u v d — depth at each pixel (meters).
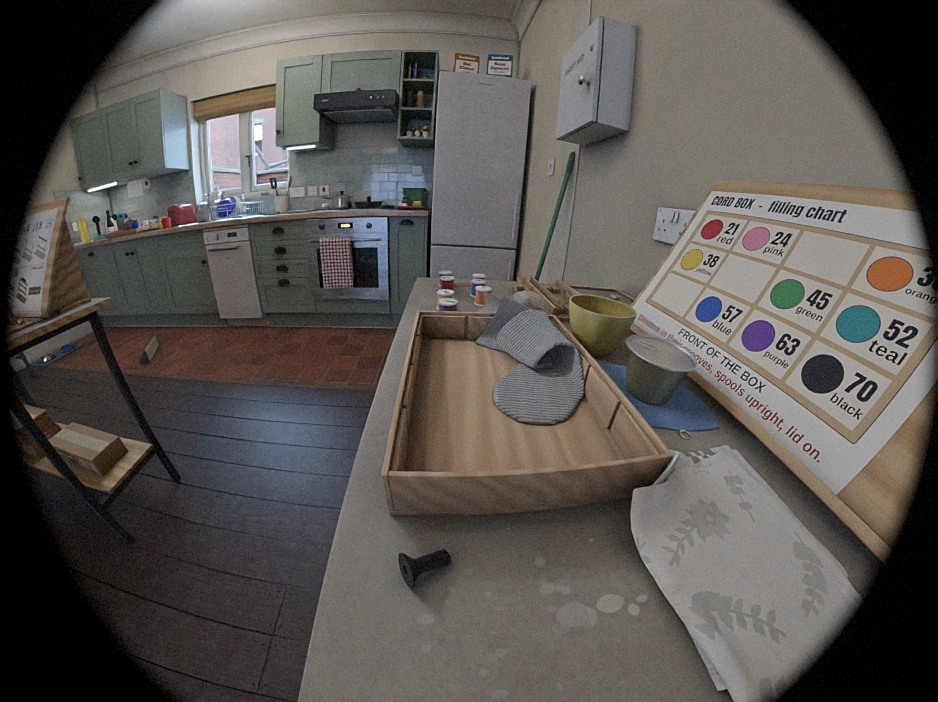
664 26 0.470
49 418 0.564
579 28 0.878
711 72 0.391
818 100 0.221
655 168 0.636
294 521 0.829
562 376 0.342
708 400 0.320
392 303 2.176
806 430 0.192
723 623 0.099
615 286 0.879
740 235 0.341
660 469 0.186
